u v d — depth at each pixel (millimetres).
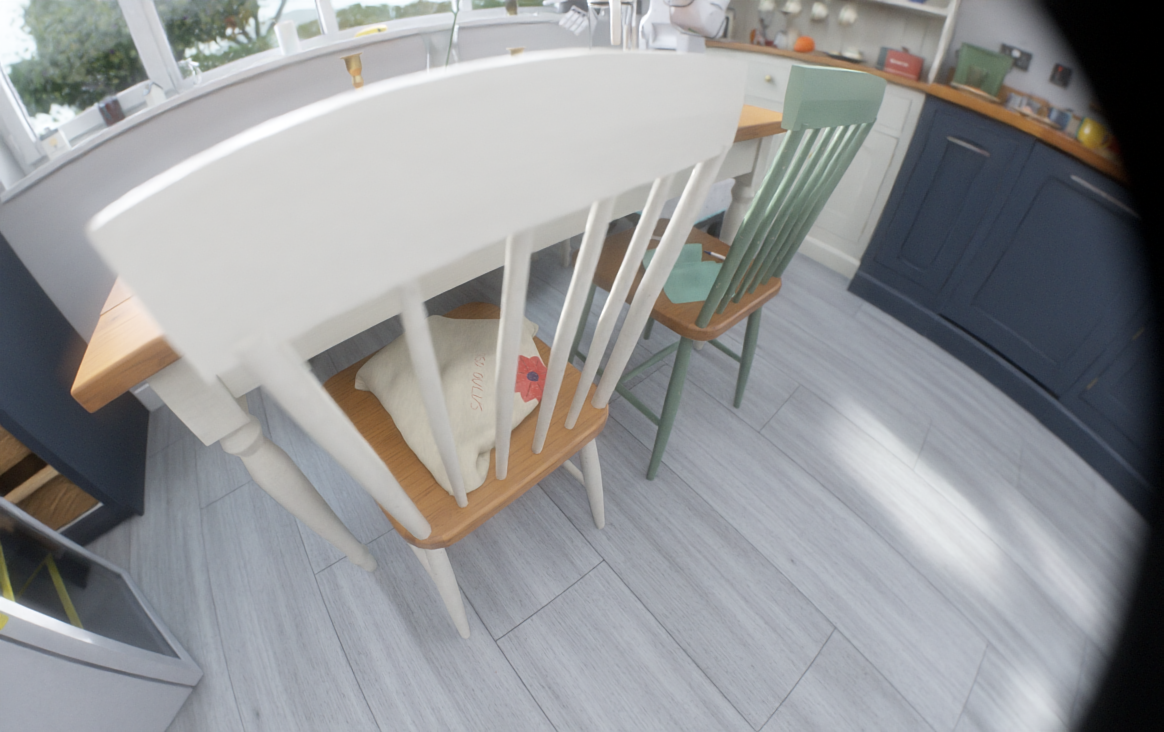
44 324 875
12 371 681
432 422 290
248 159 99
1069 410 622
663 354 984
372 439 571
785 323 1255
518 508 945
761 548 771
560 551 857
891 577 638
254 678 717
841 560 701
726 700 584
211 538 974
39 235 824
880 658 538
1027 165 534
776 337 1213
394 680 707
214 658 747
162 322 113
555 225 544
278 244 119
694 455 966
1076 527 485
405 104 110
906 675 494
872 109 364
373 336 1490
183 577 896
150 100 843
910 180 920
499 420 371
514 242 201
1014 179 591
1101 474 516
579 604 771
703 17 767
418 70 1225
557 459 514
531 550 869
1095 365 506
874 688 505
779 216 511
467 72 113
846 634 595
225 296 121
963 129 670
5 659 323
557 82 131
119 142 843
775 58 1183
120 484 995
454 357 655
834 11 1031
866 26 960
